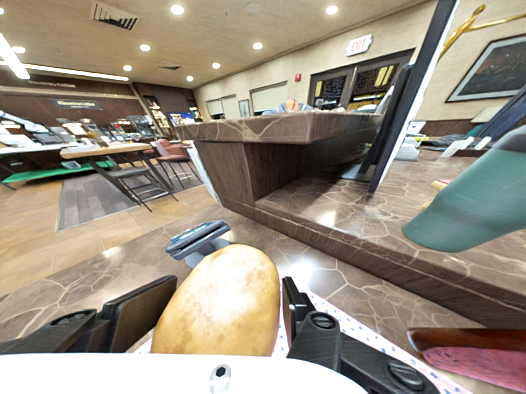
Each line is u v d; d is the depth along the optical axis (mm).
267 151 272
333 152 581
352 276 240
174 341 61
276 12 1936
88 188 2684
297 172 419
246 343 64
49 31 2041
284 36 2476
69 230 1513
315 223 246
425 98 2334
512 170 108
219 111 5308
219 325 65
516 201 112
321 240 268
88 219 1692
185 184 2603
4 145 3197
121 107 4422
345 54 2530
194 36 2336
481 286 150
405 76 198
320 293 218
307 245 306
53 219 1734
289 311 59
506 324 161
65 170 3348
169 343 61
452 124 2342
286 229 321
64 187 2812
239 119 189
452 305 188
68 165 3434
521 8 1565
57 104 3617
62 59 2797
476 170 129
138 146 1688
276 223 331
